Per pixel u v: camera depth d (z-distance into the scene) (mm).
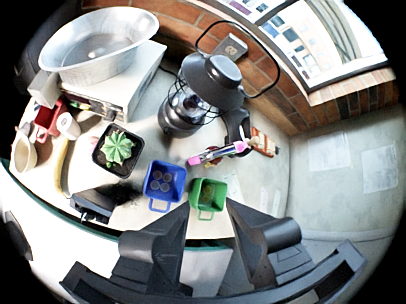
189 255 338
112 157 196
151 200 273
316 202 498
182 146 386
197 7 203
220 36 305
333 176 450
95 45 158
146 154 331
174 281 55
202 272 343
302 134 693
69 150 220
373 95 154
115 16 134
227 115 445
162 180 338
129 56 186
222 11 251
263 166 564
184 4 192
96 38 156
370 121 247
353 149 360
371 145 246
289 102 514
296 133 706
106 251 223
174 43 335
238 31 271
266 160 583
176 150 375
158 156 346
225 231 412
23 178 100
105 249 223
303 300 207
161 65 389
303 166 641
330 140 505
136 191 302
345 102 328
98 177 257
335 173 443
